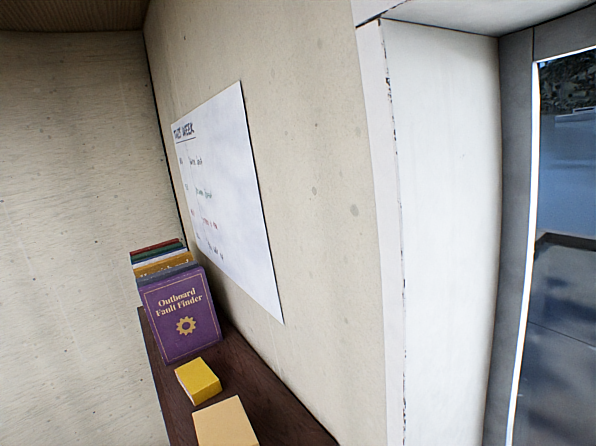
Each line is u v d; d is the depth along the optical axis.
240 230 0.621
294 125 0.364
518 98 0.309
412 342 0.297
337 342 0.412
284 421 0.559
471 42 0.283
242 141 0.498
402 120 0.243
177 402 0.637
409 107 0.245
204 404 0.625
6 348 0.967
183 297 0.768
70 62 0.947
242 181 0.543
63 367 1.066
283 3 0.314
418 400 0.327
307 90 0.324
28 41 0.882
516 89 0.308
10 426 1.006
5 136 0.888
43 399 1.045
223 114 0.540
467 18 0.237
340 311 0.385
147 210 1.163
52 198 0.983
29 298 0.983
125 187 1.109
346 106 0.281
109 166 1.068
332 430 0.510
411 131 0.250
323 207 0.358
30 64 0.893
